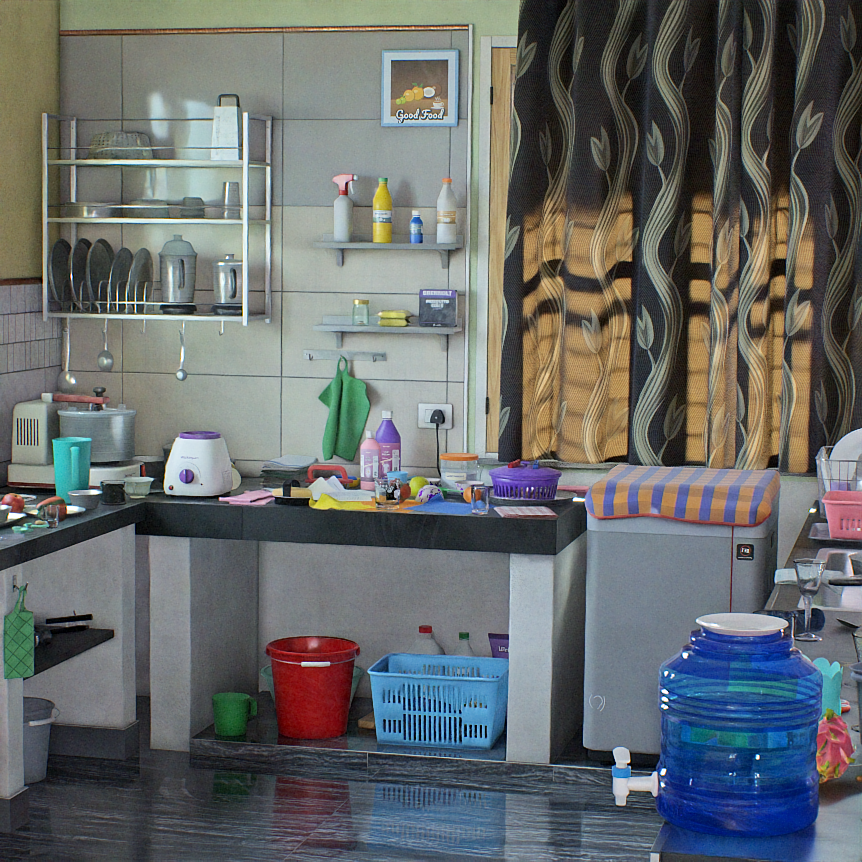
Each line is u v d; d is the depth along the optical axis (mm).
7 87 7005
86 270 7189
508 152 7064
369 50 7138
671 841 3012
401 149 7144
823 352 6795
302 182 7238
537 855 5681
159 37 7313
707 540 6291
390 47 7120
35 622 6687
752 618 3167
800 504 6941
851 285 6777
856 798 3252
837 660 4312
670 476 6627
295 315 7288
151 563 6737
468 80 7066
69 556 6637
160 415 7442
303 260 7263
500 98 7052
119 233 7416
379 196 7085
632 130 6907
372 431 7032
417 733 6663
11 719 5824
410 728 6670
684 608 6327
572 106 6928
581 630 6984
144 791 6277
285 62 7213
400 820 6005
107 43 7360
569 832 5903
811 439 6779
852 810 3183
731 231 6789
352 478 7147
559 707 6620
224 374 7370
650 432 6908
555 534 6380
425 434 7216
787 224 6827
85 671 6663
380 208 7083
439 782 6426
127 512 6544
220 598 7011
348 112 7176
